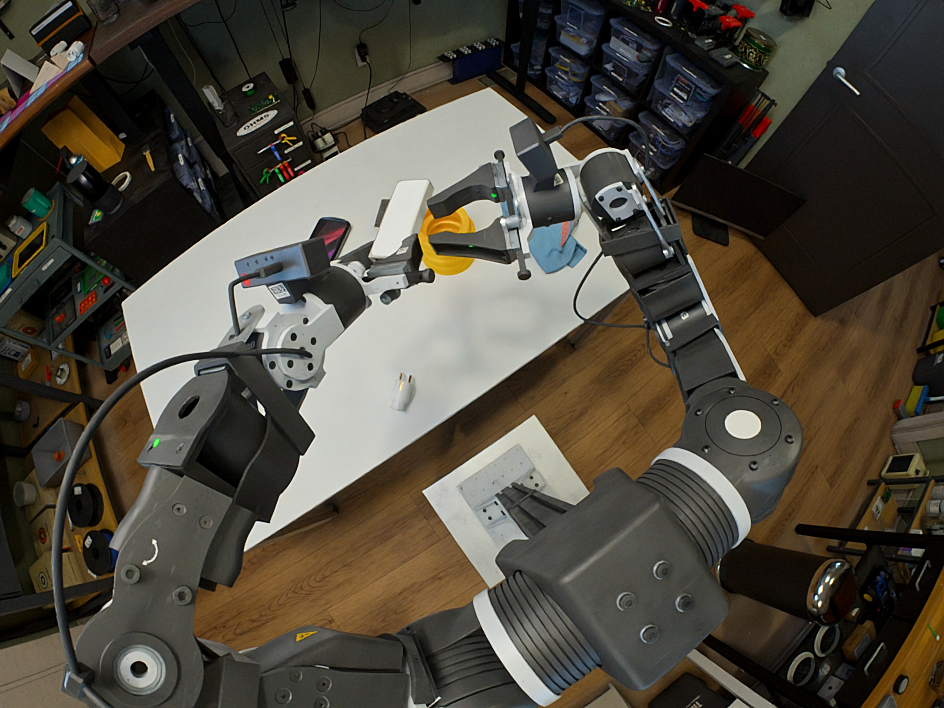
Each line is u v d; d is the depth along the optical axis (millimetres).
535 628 206
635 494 236
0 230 729
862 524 1155
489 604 231
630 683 174
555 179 329
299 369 247
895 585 797
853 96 829
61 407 1250
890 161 842
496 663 211
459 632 220
